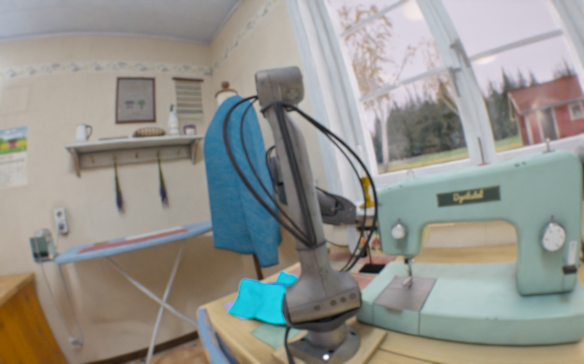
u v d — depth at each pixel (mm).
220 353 203
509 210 210
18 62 662
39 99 813
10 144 660
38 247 552
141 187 1267
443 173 307
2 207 584
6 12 393
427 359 216
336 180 898
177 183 1439
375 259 657
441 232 602
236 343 357
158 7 1142
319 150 961
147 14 1163
